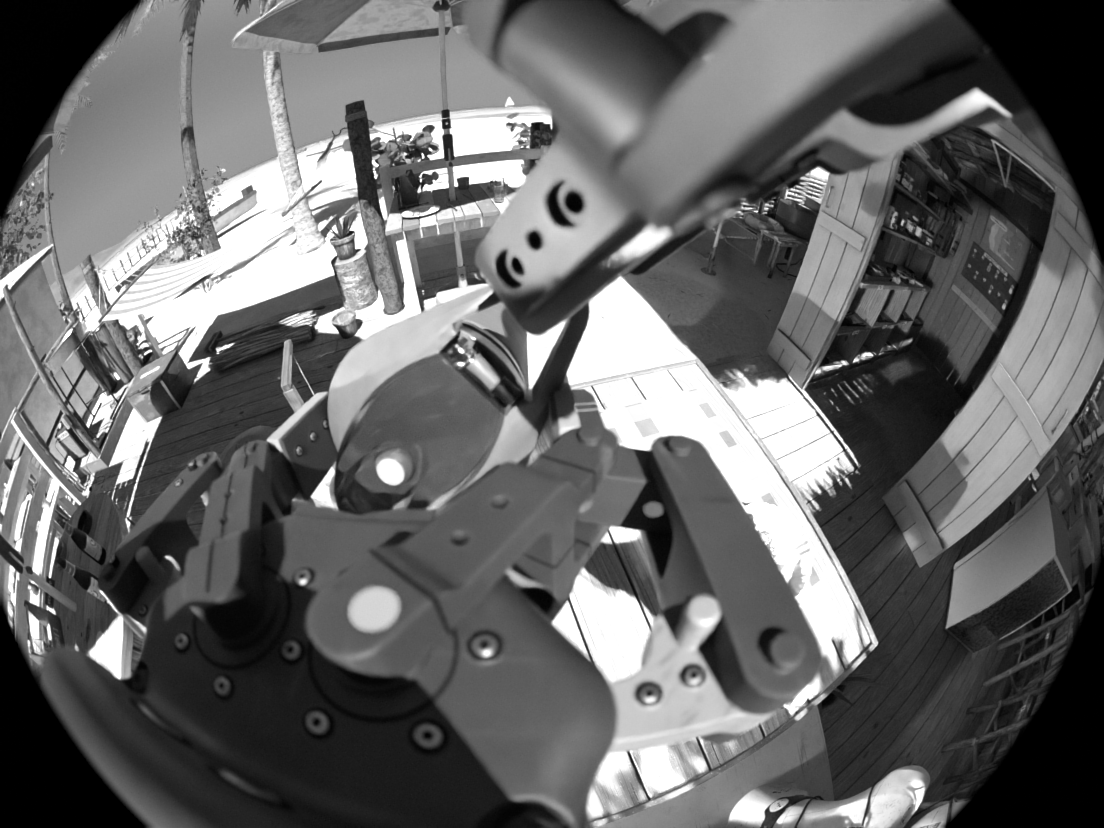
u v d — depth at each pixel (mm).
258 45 664
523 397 103
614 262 51
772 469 689
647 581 547
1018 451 473
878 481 1446
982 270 1304
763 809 250
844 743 603
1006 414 547
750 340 2242
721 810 308
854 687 773
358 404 100
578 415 99
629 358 2065
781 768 345
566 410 93
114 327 1309
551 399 99
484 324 136
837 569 514
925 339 2318
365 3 936
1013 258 837
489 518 50
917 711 526
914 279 1618
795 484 1481
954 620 704
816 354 1706
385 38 1452
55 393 712
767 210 3535
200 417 1725
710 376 869
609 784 317
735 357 2106
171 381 1673
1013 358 479
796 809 194
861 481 1459
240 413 1757
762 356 2129
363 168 1604
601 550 587
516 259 58
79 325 1031
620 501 76
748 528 50
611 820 265
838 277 1402
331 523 57
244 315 2588
